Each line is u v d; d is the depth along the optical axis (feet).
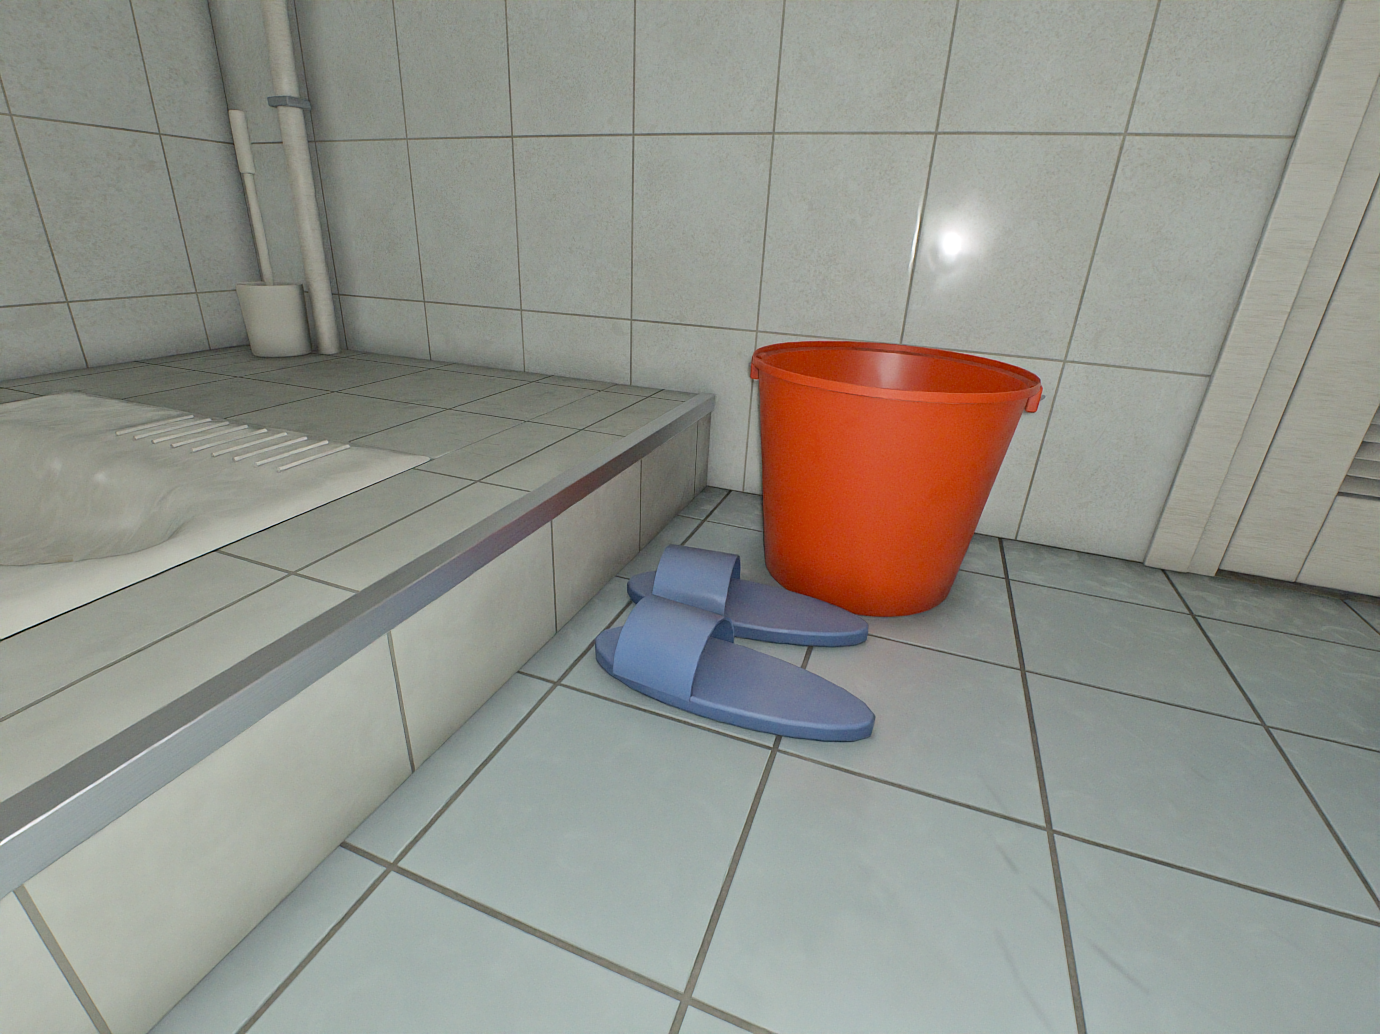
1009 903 1.285
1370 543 2.442
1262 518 2.545
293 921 1.190
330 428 2.425
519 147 3.100
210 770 1.032
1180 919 1.262
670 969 1.145
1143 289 2.413
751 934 1.210
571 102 2.932
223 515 1.630
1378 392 2.267
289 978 1.102
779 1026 1.066
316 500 1.774
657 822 1.437
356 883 1.267
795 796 1.521
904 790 1.550
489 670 1.761
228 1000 1.059
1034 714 1.825
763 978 1.137
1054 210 2.425
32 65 2.818
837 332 2.881
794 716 1.692
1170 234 2.322
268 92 3.501
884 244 2.682
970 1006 1.103
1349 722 1.834
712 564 2.153
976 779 1.590
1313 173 2.090
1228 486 2.533
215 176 3.652
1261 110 2.109
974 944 1.205
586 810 1.459
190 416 2.367
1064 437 2.700
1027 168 2.408
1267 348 2.307
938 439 1.911
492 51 2.976
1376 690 1.980
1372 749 1.738
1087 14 2.183
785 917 1.244
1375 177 2.055
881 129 2.534
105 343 3.303
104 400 2.605
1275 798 1.560
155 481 1.870
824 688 1.804
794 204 2.752
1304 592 2.577
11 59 2.748
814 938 1.207
